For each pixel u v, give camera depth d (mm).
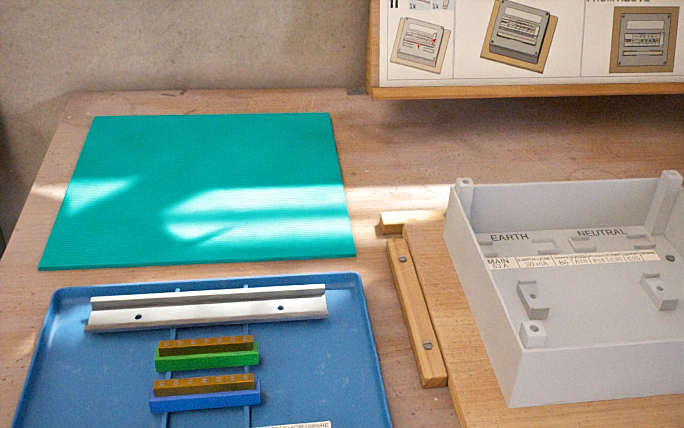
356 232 652
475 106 875
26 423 459
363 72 901
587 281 583
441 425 480
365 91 889
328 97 874
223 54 860
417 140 798
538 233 634
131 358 510
